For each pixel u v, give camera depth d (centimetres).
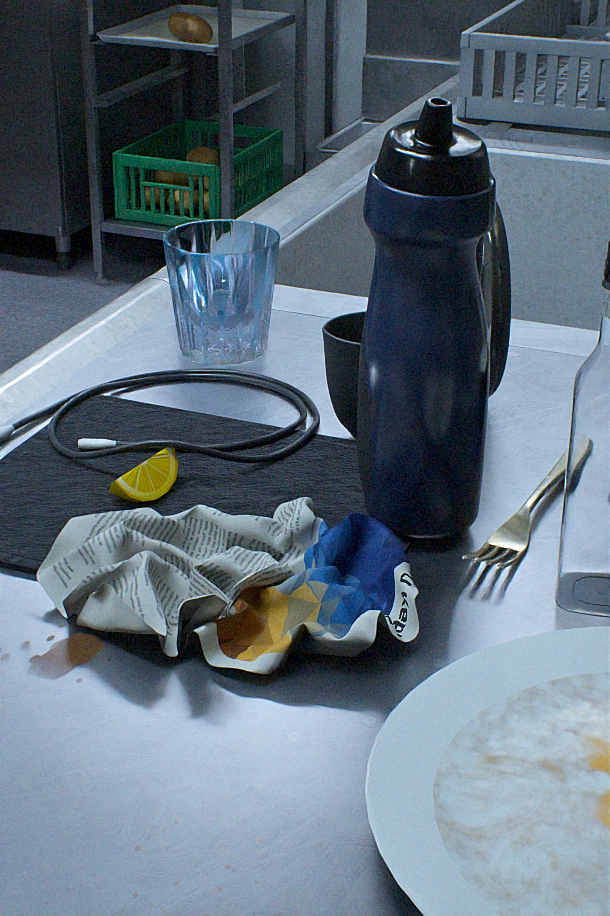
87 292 388.1
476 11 401.2
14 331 363.3
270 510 90.7
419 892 59.3
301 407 104.0
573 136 173.2
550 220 169.2
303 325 119.3
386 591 81.1
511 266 173.1
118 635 79.1
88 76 371.1
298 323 119.7
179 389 107.9
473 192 79.3
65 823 65.7
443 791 66.2
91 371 110.7
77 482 93.8
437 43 408.6
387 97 417.3
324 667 76.6
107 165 402.8
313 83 427.2
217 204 376.3
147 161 379.0
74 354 111.9
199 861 63.6
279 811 66.5
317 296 125.3
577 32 219.0
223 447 97.7
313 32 421.1
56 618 80.5
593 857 63.0
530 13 200.2
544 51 172.9
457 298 81.6
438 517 86.1
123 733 71.5
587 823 64.9
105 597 78.3
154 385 108.5
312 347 115.2
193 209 380.1
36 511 90.4
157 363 112.2
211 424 101.6
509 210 170.5
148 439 99.4
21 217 390.6
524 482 95.2
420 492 85.3
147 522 83.2
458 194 78.7
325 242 148.0
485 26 180.9
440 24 406.3
